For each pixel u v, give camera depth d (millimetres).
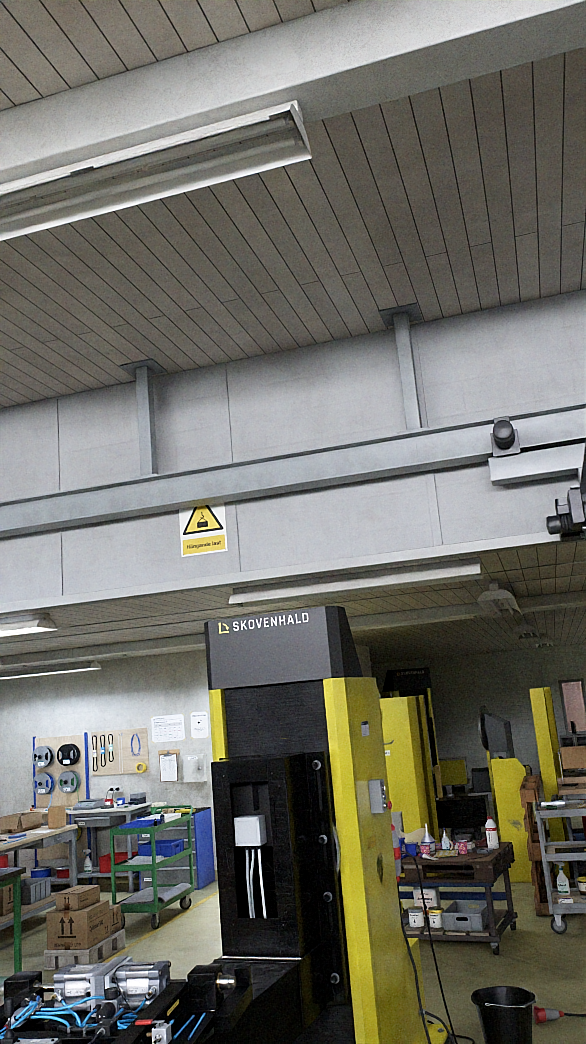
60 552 5413
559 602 7293
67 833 8612
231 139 2753
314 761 3868
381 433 4948
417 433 4663
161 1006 2433
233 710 4182
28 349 4918
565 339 4736
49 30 2681
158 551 5226
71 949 6658
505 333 4842
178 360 5248
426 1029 4125
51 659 8617
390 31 2601
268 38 2727
